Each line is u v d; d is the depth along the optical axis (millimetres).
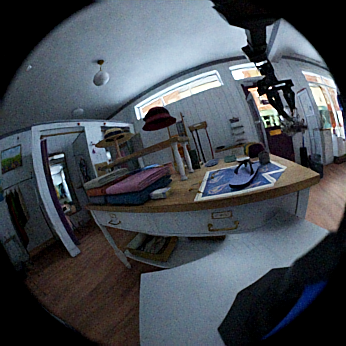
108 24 375
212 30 816
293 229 179
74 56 601
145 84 2280
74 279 597
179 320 87
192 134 2441
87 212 2365
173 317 96
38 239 977
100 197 640
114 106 2762
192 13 459
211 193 395
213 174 606
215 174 615
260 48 107
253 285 111
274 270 115
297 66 815
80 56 681
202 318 84
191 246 868
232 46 1185
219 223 390
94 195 673
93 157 1849
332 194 486
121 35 684
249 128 2004
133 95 2600
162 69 1870
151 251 891
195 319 85
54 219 977
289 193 242
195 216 420
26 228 762
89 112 2404
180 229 464
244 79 1694
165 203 431
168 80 2312
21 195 804
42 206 1372
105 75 1061
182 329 65
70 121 1402
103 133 3423
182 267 230
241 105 1932
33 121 1056
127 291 602
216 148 2385
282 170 339
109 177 689
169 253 822
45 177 1063
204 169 833
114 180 747
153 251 889
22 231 544
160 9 354
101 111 2688
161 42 1073
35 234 952
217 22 601
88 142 1771
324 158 1029
